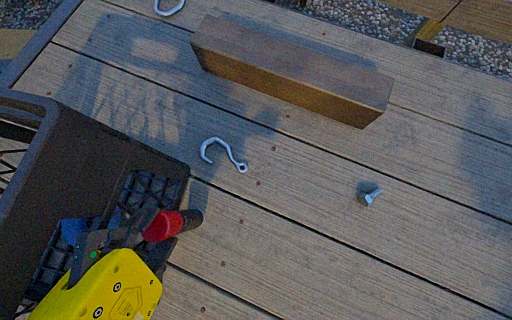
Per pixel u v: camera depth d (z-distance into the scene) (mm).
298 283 370
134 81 479
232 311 360
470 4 764
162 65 489
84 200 189
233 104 461
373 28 1193
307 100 418
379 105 358
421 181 413
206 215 401
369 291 365
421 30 931
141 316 199
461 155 426
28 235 148
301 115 452
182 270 384
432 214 398
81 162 176
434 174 417
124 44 505
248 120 466
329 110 419
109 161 206
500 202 402
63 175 163
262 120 450
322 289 367
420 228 392
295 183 416
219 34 400
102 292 163
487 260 377
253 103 461
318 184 415
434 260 378
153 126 450
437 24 883
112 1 541
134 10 534
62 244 391
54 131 150
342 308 359
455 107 455
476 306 358
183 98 467
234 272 375
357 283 369
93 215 203
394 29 1190
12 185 136
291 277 372
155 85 476
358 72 375
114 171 216
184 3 537
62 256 386
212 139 425
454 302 360
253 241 388
